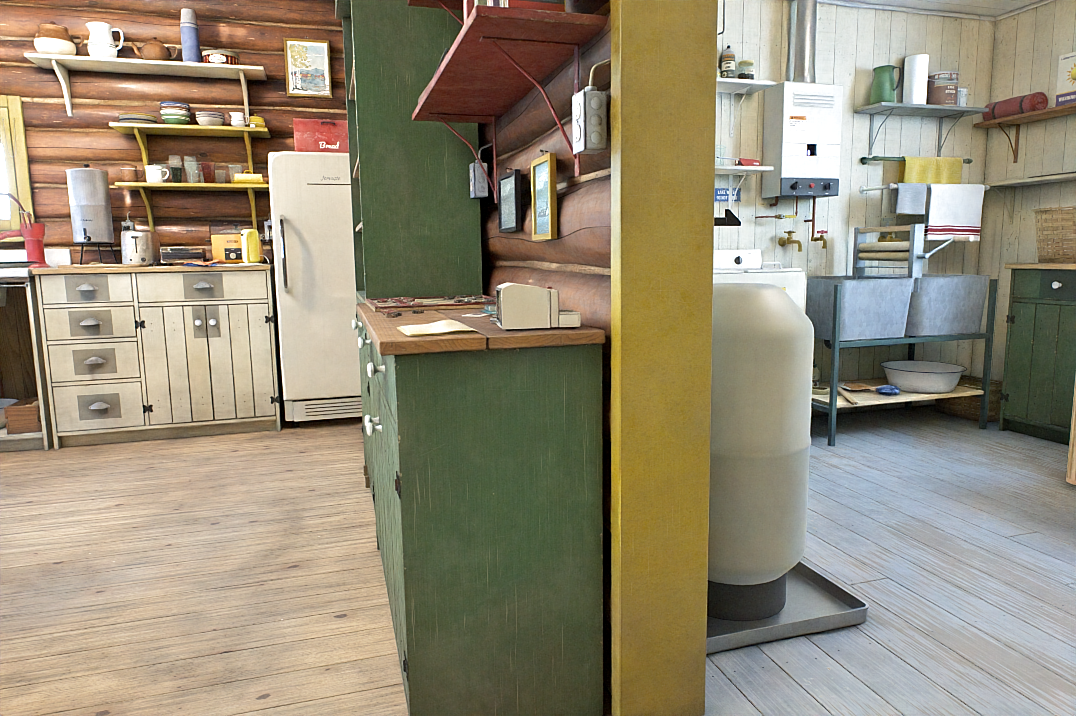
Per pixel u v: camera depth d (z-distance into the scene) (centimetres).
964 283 345.7
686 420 131.4
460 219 225.0
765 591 176.3
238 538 234.9
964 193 377.4
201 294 359.7
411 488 124.0
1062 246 326.4
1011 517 242.4
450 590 128.5
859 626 173.9
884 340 334.5
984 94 401.5
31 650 169.1
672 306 127.5
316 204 365.7
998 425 367.7
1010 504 254.6
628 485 129.6
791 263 378.7
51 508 266.5
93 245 400.0
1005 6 378.8
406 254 221.5
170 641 172.1
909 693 147.4
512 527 130.4
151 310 354.0
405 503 124.0
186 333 360.0
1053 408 330.2
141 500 273.7
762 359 162.6
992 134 402.7
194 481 296.2
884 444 335.4
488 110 196.9
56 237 391.9
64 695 151.3
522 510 130.6
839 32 369.3
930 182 385.0
